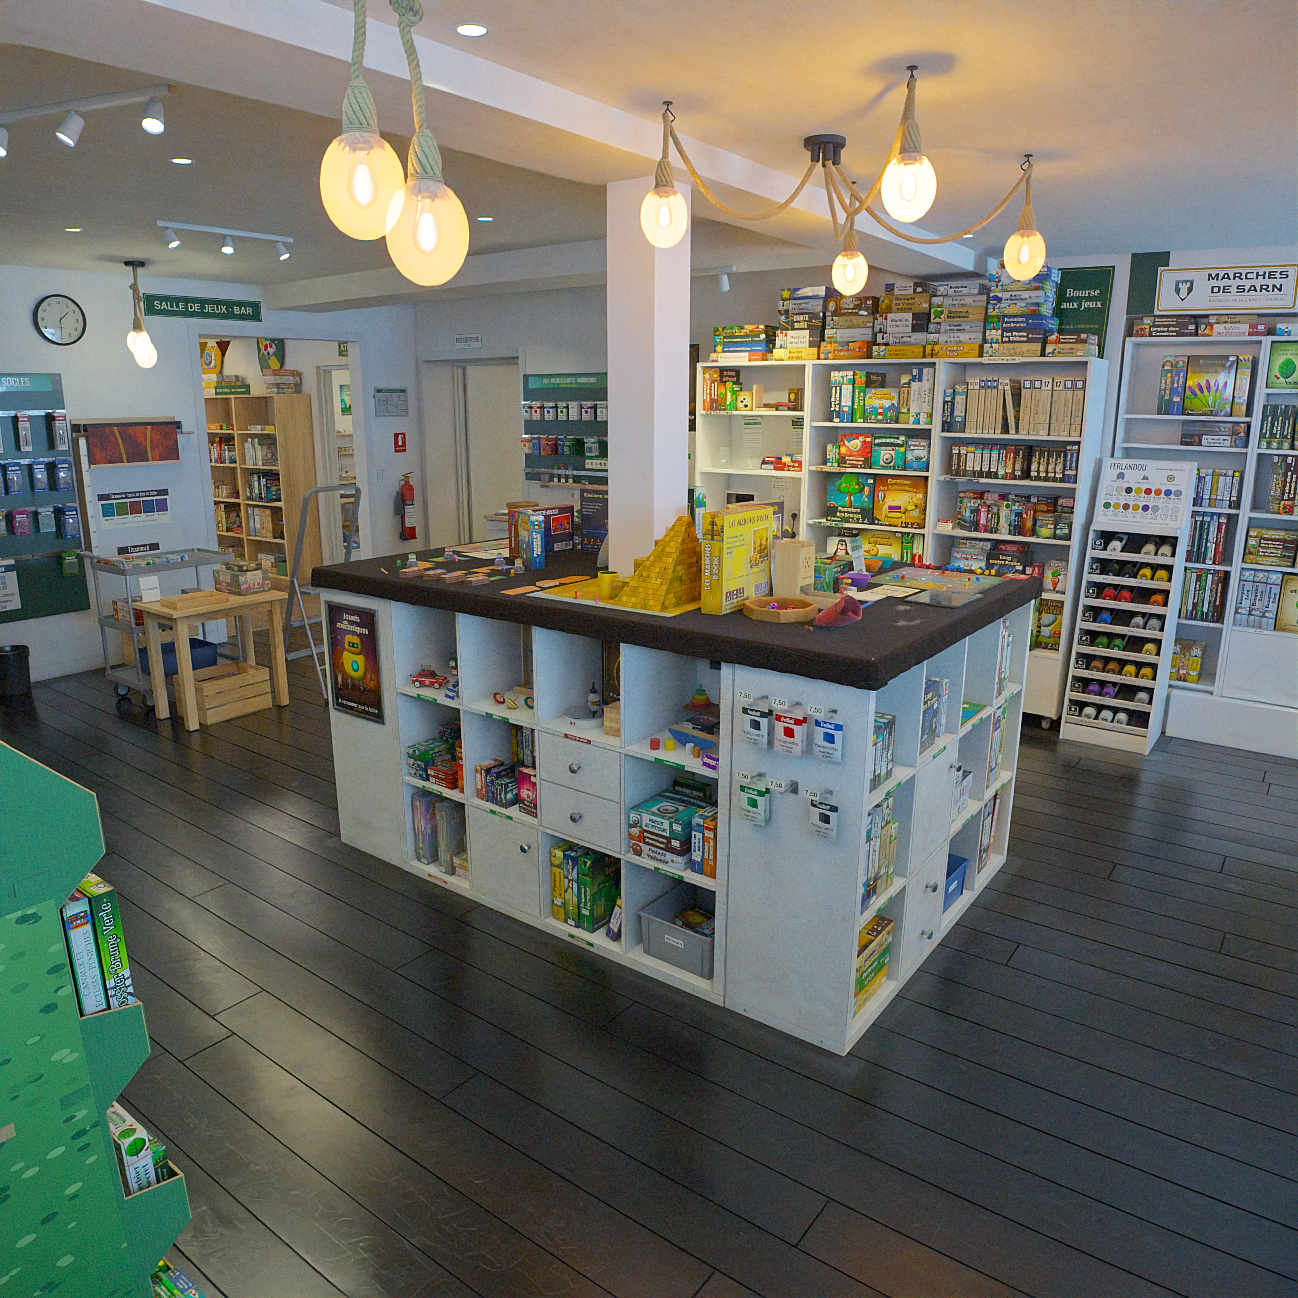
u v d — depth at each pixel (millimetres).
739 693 2467
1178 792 4419
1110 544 4960
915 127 2259
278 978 2967
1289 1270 1898
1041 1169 2206
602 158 2769
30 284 5745
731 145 2990
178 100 2674
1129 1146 2269
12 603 5874
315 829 4029
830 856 2519
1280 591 4931
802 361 5679
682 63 2251
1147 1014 2782
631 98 2522
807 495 5844
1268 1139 2271
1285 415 4654
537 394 7491
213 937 3191
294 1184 2159
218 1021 2749
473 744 3353
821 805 2473
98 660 6454
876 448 5538
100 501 6307
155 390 6491
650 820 2883
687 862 2866
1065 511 5149
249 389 9173
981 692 3287
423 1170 2212
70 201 3949
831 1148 2286
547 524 3877
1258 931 3217
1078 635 5068
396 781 3597
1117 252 4873
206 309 6684
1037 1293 1878
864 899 2608
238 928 3252
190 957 3069
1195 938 3185
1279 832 3984
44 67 2351
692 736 2859
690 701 3002
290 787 4469
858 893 2507
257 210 4274
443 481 8622
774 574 2973
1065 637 5117
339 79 2050
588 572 3519
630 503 3281
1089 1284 1893
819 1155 2265
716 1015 2808
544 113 2403
